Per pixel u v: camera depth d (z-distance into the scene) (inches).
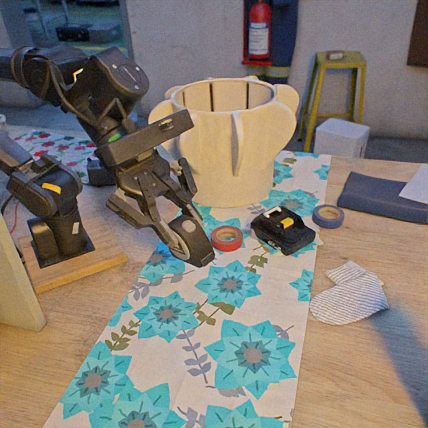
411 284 28.23
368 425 20.74
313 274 29.31
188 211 23.44
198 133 32.46
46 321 26.80
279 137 33.39
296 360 23.74
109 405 21.99
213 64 125.70
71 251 30.63
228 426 20.85
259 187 36.15
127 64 21.53
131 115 144.98
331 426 20.74
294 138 125.52
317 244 31.54
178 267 30.32
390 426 20.68
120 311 27.16
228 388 22.50
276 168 41.50
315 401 21.80
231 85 38.29
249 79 37.39
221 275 29.48
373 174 39.97
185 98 37.49
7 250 22.41
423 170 40.06
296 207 35.94
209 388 22.54
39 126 139.83
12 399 22.58
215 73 127.11
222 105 39.47
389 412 21.23
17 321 26.05
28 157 28.34
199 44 123.45
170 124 20.95
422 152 115.15
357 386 22.40
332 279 28.51
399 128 121.50
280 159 43.04
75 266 29.84
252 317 26.33
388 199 36.08
